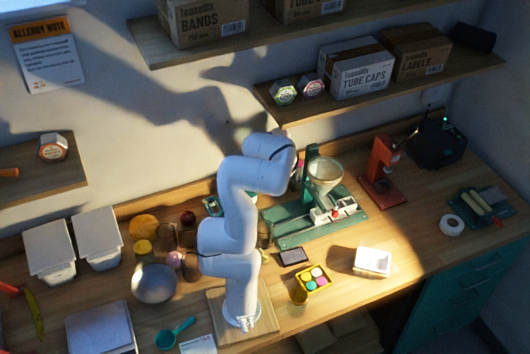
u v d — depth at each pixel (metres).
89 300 1.652
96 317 1.560
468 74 1.804
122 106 1.563
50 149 1.409
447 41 1.712
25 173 1.408
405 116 2.215
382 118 2.156
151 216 1.842
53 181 1.389
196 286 1.697
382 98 1.693
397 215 1.931
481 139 2.168
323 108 1.638
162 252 1.789
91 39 1.375
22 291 1.662
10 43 1.291
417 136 2.105
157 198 1.875
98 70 1.446
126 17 1.374
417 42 1.703
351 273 1.746
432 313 2.152
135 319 1.609
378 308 2.350
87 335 1.519
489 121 2.096
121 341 1.508
